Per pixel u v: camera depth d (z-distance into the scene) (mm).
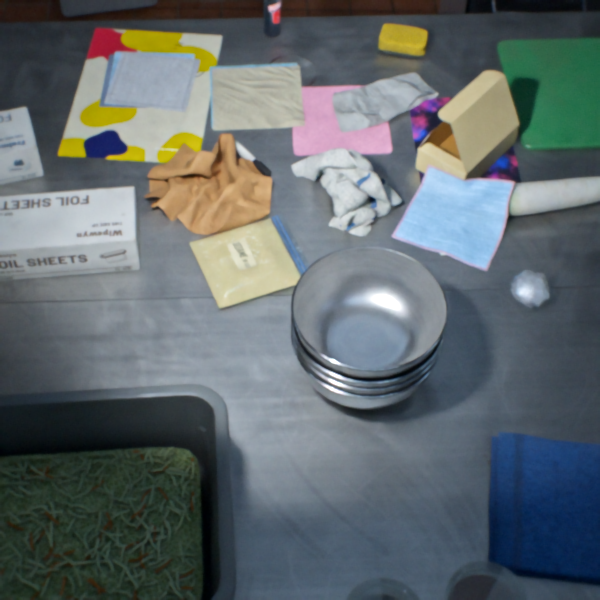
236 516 1820
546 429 1928
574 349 2033
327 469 1875
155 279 2122
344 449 1899
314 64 2506
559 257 2167
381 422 1933
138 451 1801
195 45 2540
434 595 1741
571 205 2223
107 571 1679
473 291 2113
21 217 2094
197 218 2207
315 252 2168
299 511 1827
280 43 2549
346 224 2168
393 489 1854
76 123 2379
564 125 2375
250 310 2079
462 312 2082
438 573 1764
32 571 1666
